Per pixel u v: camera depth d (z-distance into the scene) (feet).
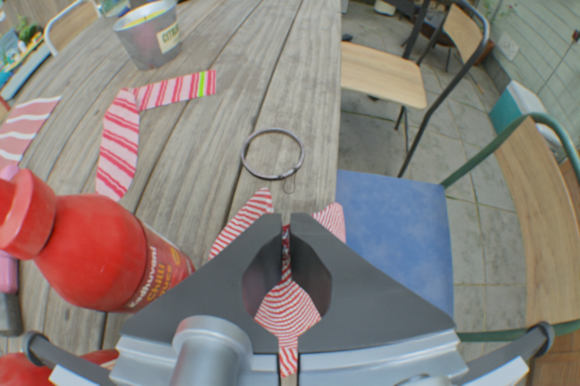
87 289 0.249
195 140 0.839
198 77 0.997
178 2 1.553
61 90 1.053
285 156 0.819
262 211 0.527
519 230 3.374
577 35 1.494
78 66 1.189
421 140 4.090
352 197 1.653
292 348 0.526
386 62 2.704
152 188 0.750
